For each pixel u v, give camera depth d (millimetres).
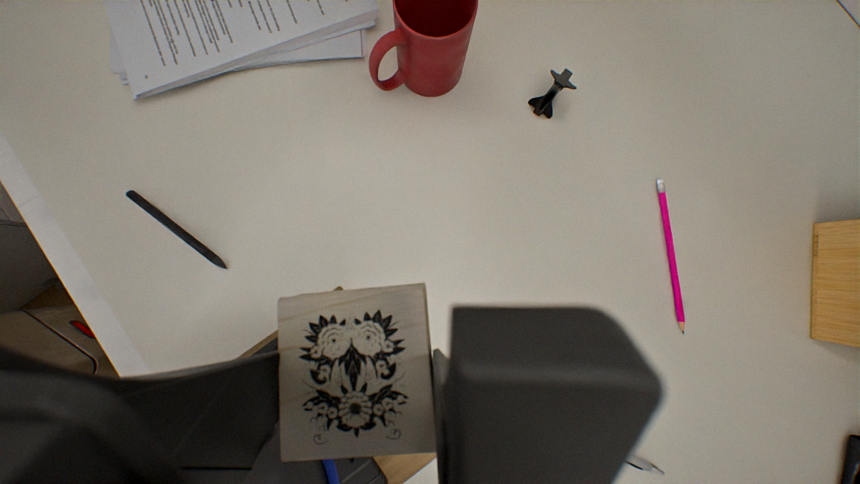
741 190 371
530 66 378
